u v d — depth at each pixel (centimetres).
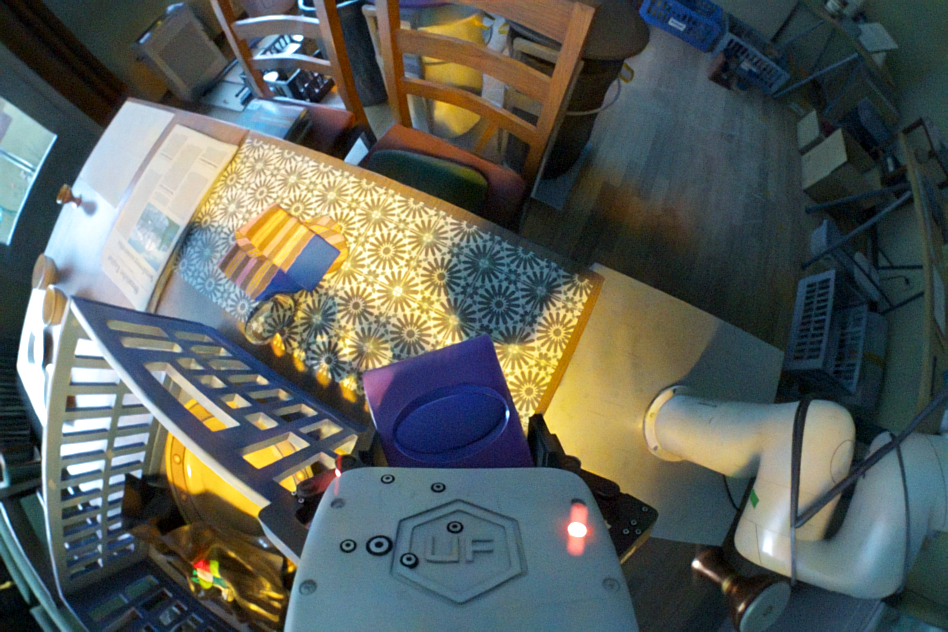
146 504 27.9
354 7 75.6
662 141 131.7
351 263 41.6
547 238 122.1
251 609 25.8
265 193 42.7
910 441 12.9
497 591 7.0
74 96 61.4
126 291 38.4
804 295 118.6
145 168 43.1
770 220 129.1
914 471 11.1
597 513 10.2
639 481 47.5
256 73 69.7
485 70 54.1
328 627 5.5
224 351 34.6
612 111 132.8
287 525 10.5
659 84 137.8
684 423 40.1
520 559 8.2
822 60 129.9
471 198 66.9
